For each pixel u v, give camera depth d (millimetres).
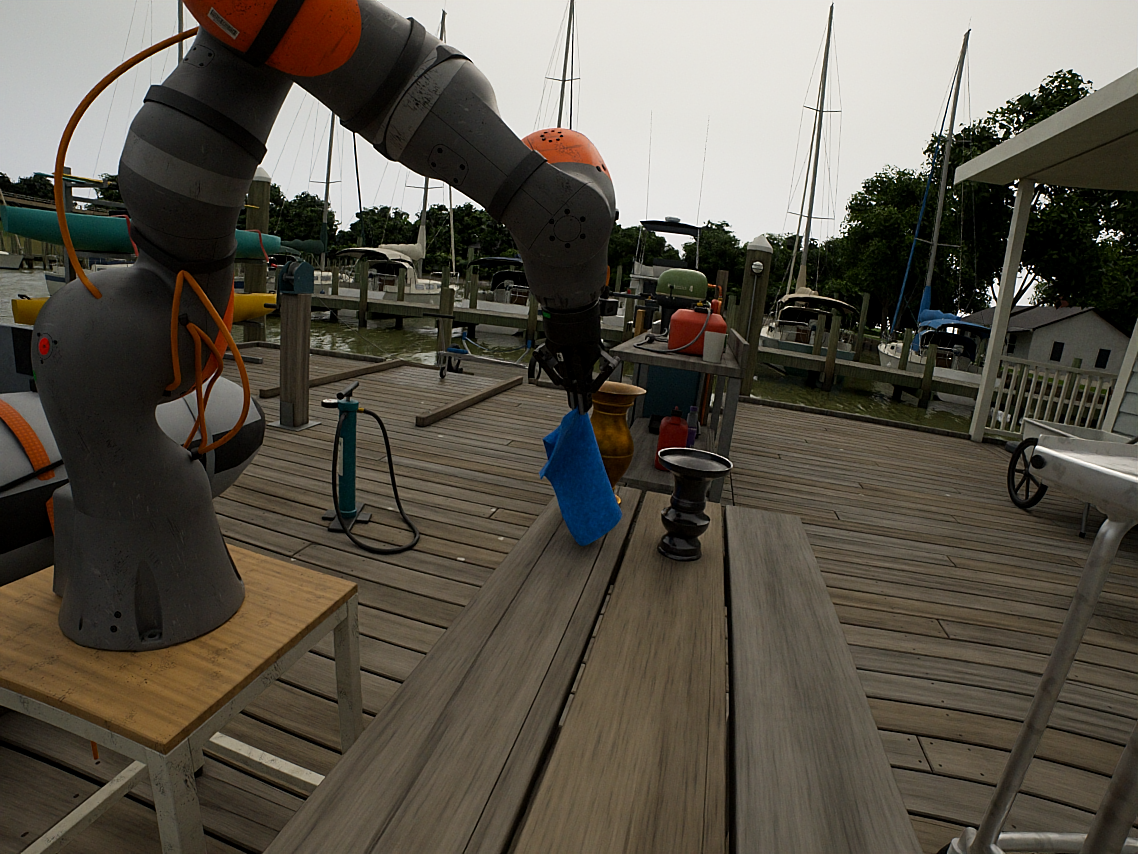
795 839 386
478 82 556
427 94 533
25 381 1613
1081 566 2619
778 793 432
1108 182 4935
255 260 5470
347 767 418
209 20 448
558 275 676
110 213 4193
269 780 1079
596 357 770
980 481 4157
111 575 602
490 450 3631
